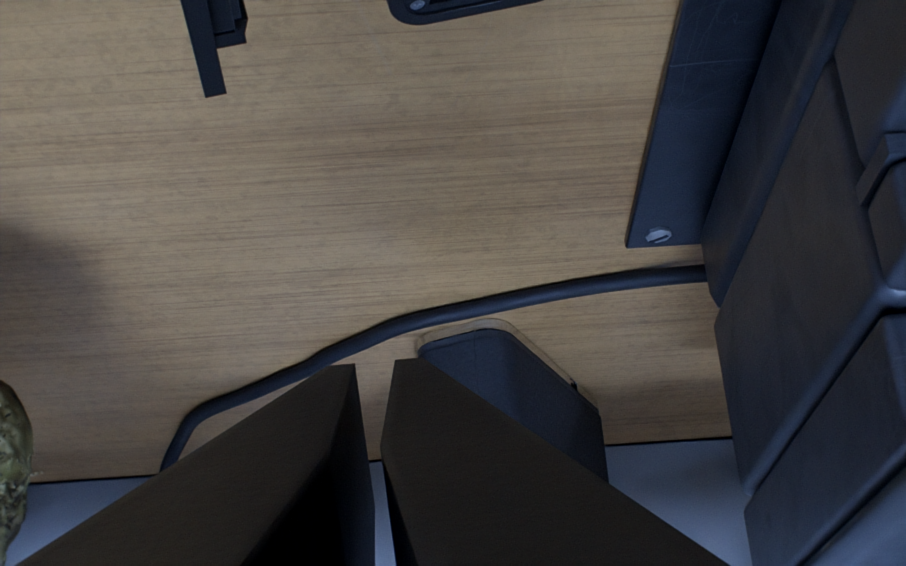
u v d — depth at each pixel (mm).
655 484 559
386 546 549
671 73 298
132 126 311
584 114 319
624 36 290
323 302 411
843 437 245
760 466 314
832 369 252
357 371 467
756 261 302
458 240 377
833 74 241
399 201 353
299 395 60
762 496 311
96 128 311
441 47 290
